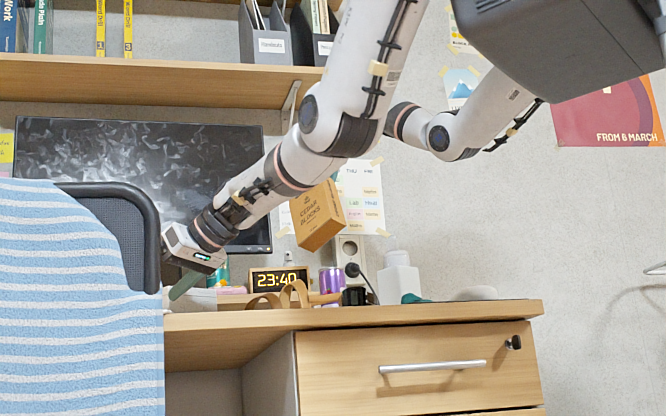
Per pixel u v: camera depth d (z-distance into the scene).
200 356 1.350
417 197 1.936
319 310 1.103
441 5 2.148
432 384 1.139
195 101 1.826
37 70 1.618
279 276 1.575
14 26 1.600
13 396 0.872
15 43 1.590
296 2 1.922
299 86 1.787
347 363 1.117
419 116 1.384
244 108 1.887
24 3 1.727
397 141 1.973
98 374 0.916
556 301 1.943
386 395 1.116
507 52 0.874
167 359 1.352
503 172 2.025
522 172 2.040
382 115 0.895
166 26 1.910
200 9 1.949
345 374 1.111
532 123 2.099
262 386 1.360
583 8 0.794
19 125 1.597
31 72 1.624
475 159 2.016
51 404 0.895
